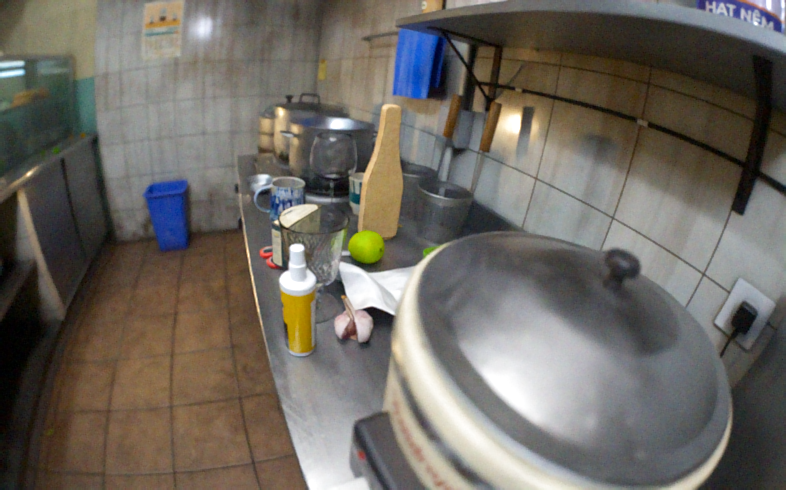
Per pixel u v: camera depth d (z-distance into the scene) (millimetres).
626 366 142
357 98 1481
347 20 1497
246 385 1203
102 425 830
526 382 150
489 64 709
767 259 226
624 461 105
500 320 188
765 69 119
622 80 419
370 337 473
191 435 938
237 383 1205
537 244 281
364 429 215
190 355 1276
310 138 846
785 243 195
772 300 214
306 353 421
